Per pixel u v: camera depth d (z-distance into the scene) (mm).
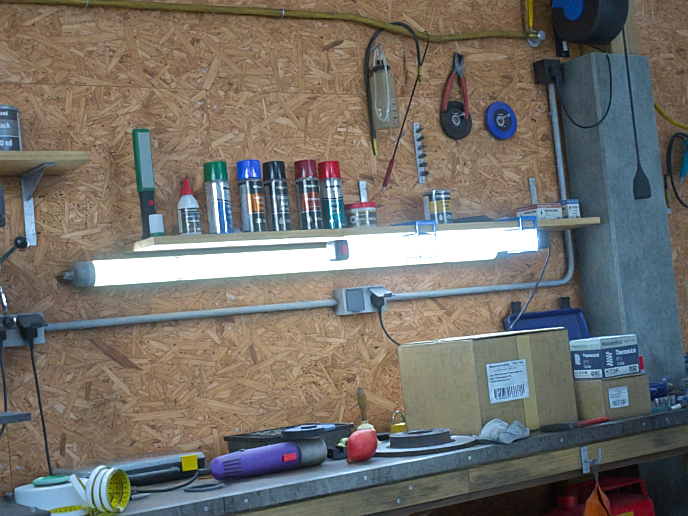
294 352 3215
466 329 3567
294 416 3193
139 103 3033
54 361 2831
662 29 4235
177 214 3060
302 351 3229
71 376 2851
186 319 3041
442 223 3396
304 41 3345
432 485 2622
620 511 3145
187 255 3063
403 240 3228
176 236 2830
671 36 4259
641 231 3793
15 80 2852
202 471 2541
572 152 3852
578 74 3810
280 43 3299
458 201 3604
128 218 2981
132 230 2983
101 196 2946
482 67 3721
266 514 2378
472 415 2891
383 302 3307
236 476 2571
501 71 3765
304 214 3121
